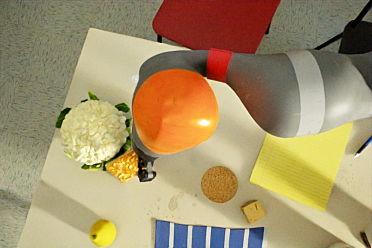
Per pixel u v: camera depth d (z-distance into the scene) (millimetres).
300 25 1715
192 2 1282
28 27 1800
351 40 1217
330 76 428
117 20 1778
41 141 1672
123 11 1787
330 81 426
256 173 852
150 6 1784
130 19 1775
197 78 462
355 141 862
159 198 861
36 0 1829
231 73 492
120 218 857
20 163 1656
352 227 822
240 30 1249
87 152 789
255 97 461
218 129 888
